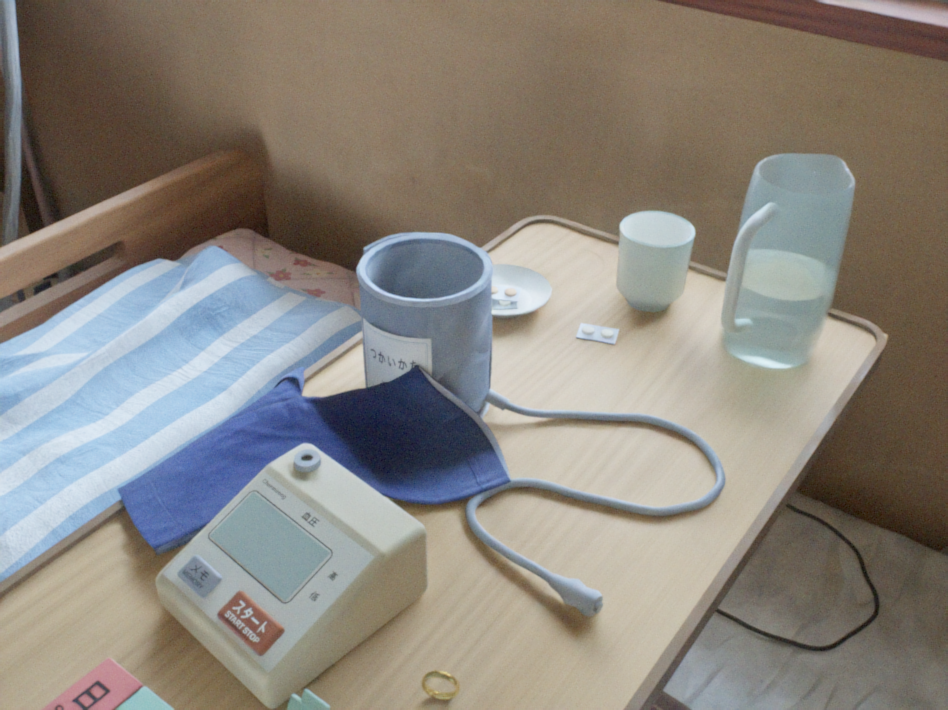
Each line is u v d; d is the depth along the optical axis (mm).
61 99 2027
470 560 719
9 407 1161
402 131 1529
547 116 1361
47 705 586
